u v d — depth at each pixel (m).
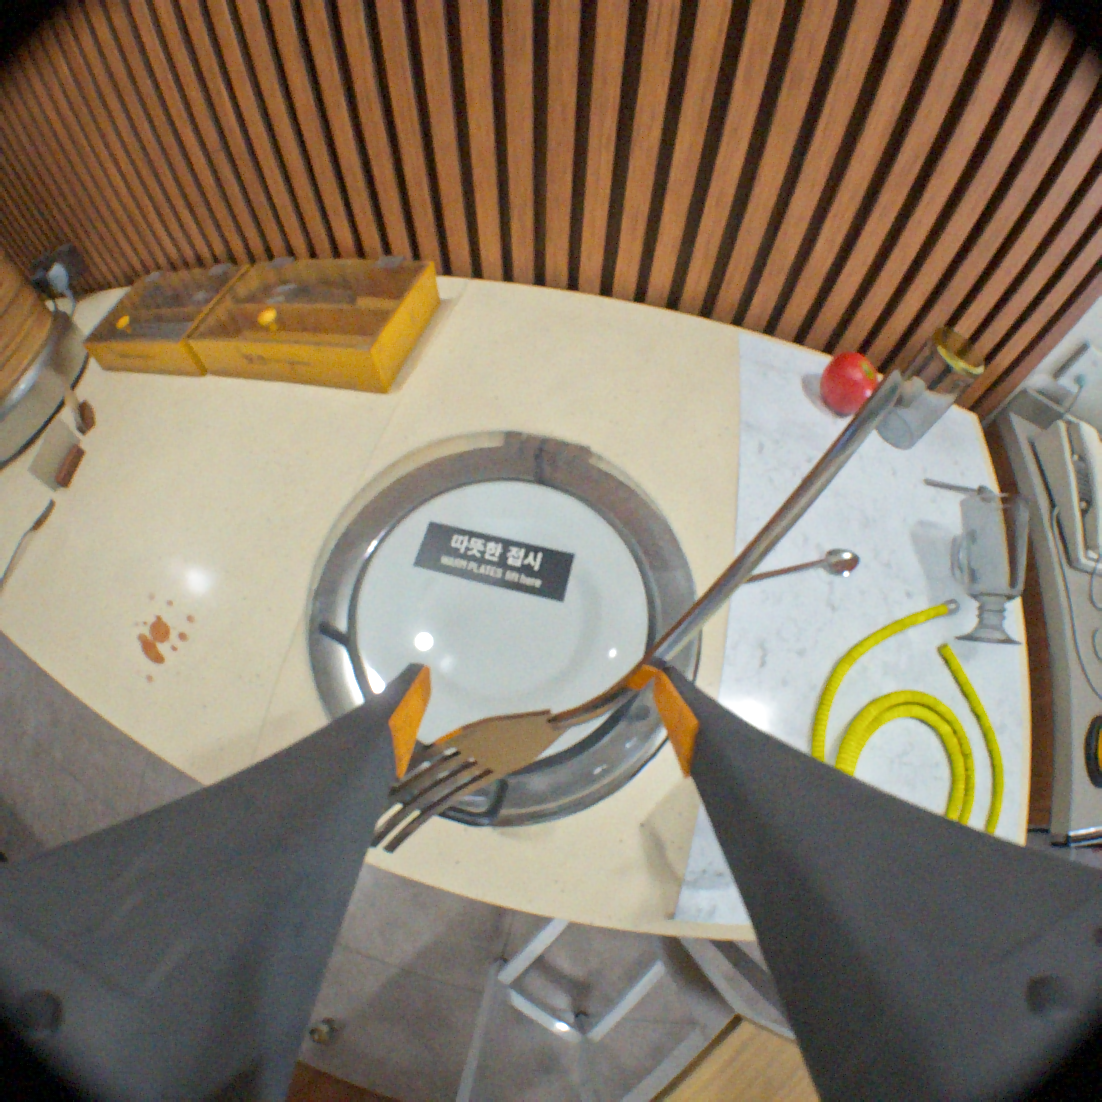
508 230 0.502
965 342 0.347
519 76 0.313
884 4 0.161
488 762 0.093
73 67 0.215
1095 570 0.329
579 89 0.328
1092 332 0.307
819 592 0.385
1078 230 0.230
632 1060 0.752
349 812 0.050
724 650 0.365
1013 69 0.153
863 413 0.101
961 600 0.381
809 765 0.055
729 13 0.226
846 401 0.441
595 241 0.479
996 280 0.334
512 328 0.517
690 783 0.321
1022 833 0.275
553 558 0.299
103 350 0.463
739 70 0.265
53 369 0.445
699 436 0.455
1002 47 0.138
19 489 0.423
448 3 0.254
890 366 0.504
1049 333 0.343
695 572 0.393
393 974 0.852
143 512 0.409
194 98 0.314
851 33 0.197
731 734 0.066
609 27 0.256
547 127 0.362
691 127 0.330
